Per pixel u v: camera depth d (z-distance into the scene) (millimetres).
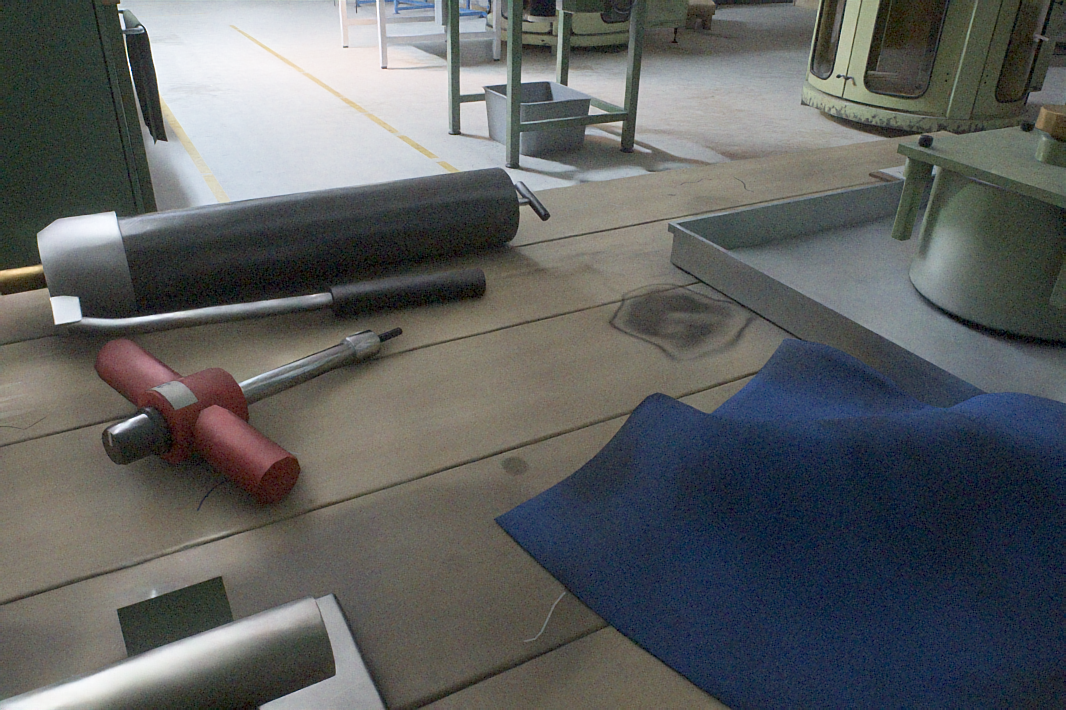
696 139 4336
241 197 3337
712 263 524
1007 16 4078
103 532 315
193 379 351
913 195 506
